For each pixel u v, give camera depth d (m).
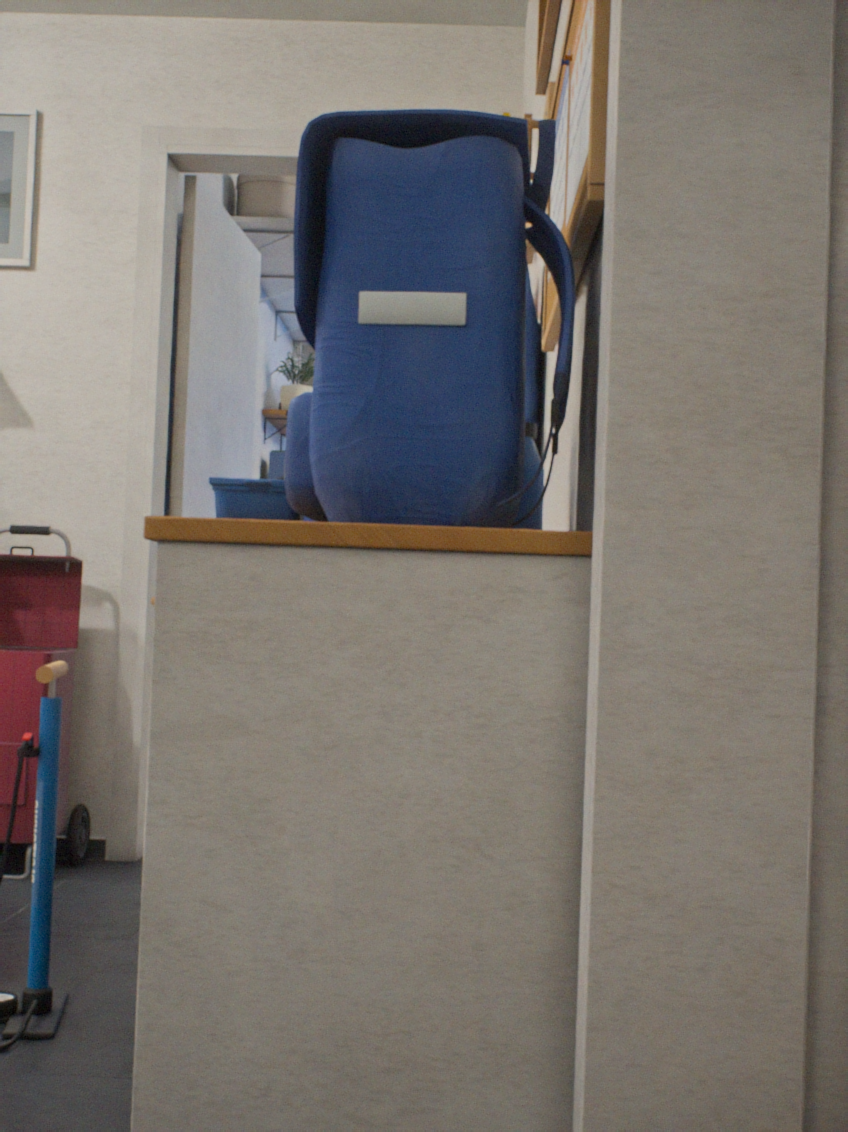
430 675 1.269
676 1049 1.099
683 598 1.111
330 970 1.262
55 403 4.056
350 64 4.070
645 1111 1.098
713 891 1.103
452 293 1.299
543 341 1.976
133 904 3.421
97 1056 2.258
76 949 2.953
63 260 4.069
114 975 2.757
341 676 1.270
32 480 4.050
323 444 1.313
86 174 4.077
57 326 4.063
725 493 1.113
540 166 1.433
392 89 4.064
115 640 4.028
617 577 1.113
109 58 4.087
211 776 1.270
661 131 1.124
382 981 1.260
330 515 1.339
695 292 1.119
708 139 1.123
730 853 1.104
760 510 1.112
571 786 1.262
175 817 1.270
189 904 1.267
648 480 1.115
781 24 1.125
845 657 1.122
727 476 1.114
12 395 4.059
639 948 1.103
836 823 1.117
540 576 1.269
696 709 1.108
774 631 1.109
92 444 4.049
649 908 1.104
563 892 1.259
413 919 1.261
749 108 1.123
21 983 2.673
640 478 1.115
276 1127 1.258
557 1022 1.255
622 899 1.104
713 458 1.115
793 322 1.117
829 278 1.132
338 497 1.316
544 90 2.592
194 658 1.274
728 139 1.123
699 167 1.123
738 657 1.109
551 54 2.427
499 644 1.268
